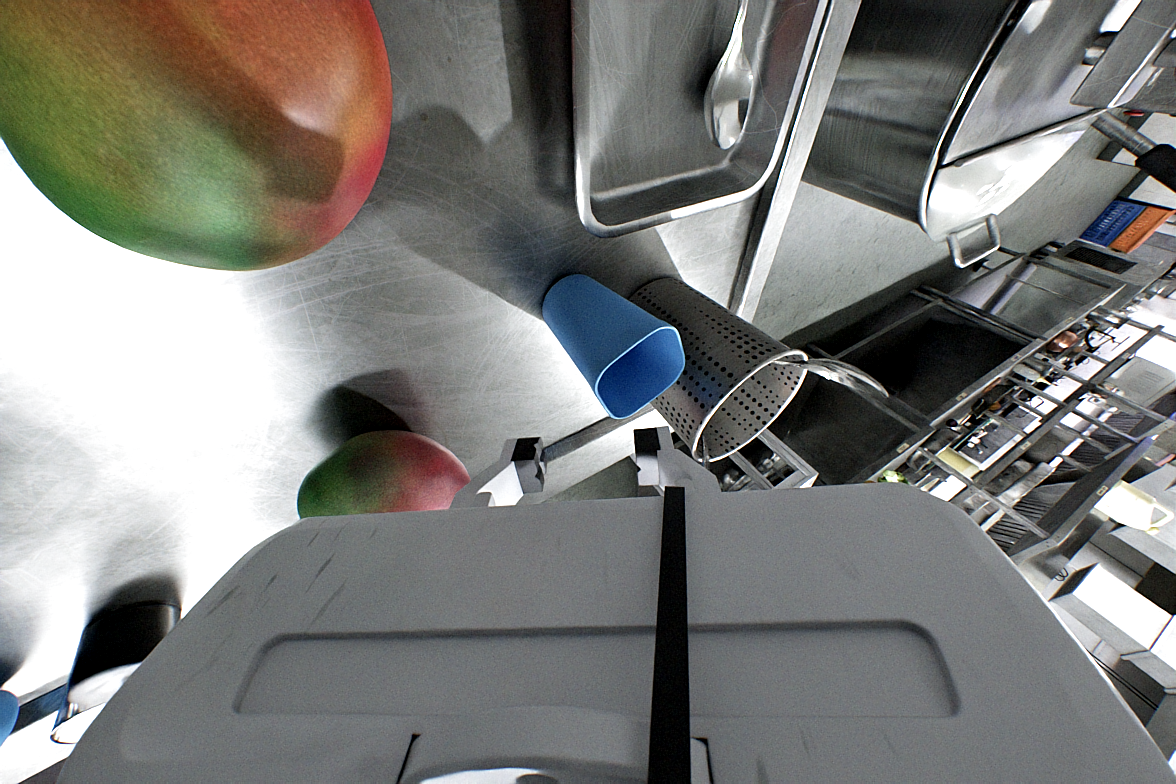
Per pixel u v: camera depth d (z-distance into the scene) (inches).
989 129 16.23
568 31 7.80
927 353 131.01
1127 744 2.33
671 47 8.96
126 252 6.62
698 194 11.05
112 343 7.28
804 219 73.22
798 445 128.77
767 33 9.77
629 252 12.21
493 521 4.50
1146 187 180.29
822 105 11.70
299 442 10.56
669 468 5.55
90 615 10.66
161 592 11.36
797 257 80.23
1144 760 2.27
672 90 9.61
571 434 17.03
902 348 132.95
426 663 3.37
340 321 9.11
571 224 10.56
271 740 2.80
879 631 3.10
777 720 2.64
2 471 7.66
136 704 3.08
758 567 3.59
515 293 11.04
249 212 4.68
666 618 2.96
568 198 10.04
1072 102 16.87
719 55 9.65
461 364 11.65
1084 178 145.08
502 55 7.51
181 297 7.36
